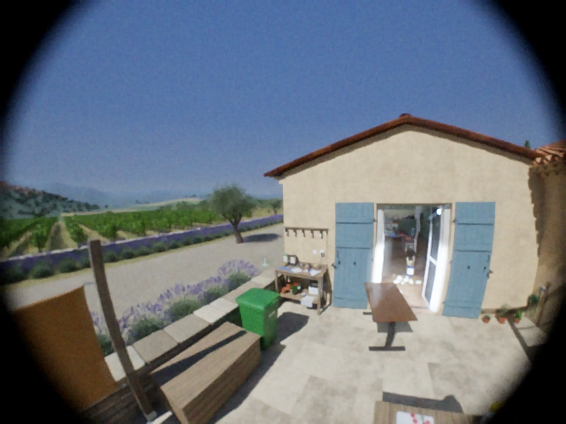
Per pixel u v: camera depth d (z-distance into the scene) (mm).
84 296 908
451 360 1592
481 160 2215
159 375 1243
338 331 2702
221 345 1814
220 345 1812
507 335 1594
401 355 1933
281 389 1651
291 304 3698
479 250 2210
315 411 1343
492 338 1663
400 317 1995
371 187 3184
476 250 2239
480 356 1474
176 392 1105
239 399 1492
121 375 1073
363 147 3205
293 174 3892
